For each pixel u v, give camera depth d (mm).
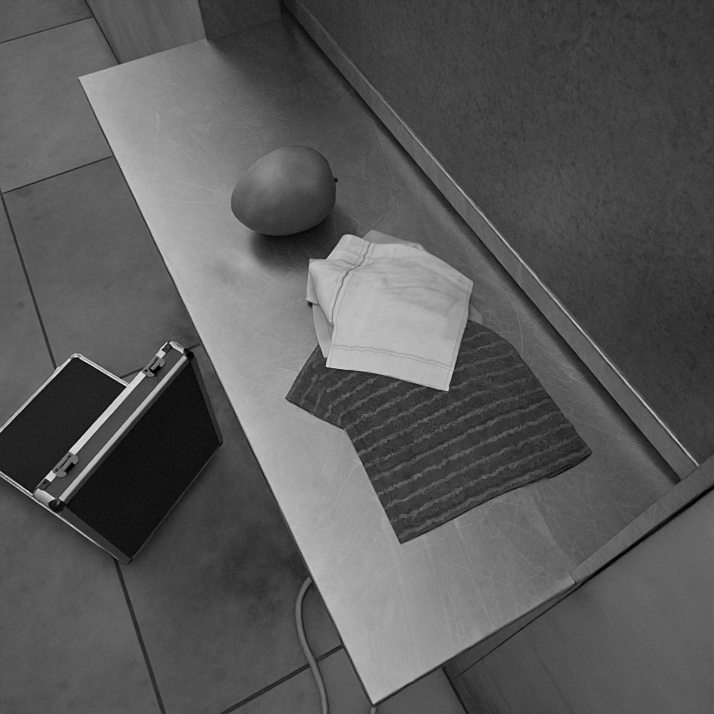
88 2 2651
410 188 772
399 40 706
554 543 544
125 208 2085
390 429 586
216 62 912
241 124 839
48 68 2492
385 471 576
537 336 656
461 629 510
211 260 717
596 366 610
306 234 735
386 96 792
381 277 653
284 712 1317
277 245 727
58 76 2464
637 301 526
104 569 1476
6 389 1733
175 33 1162
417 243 694
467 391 583
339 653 1374
